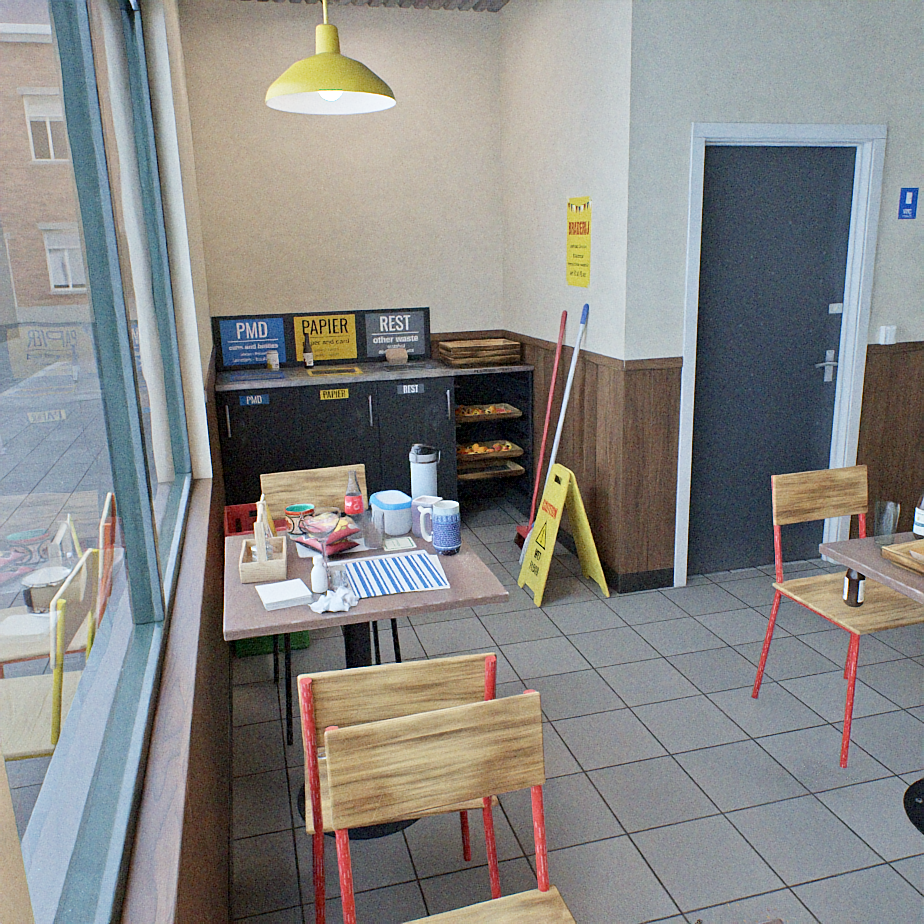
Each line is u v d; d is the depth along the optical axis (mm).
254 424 4425
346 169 4785
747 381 3920
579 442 4220
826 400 4060
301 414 4478
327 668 3286
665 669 3203
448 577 2200
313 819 1655
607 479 3929
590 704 2972
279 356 4914
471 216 5036
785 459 4078
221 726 2343
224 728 2475
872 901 2049
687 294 3633
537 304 4626
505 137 4890
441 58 4779
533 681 3142
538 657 3326
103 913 1024
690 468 3843
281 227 4767
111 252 1650
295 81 1901
